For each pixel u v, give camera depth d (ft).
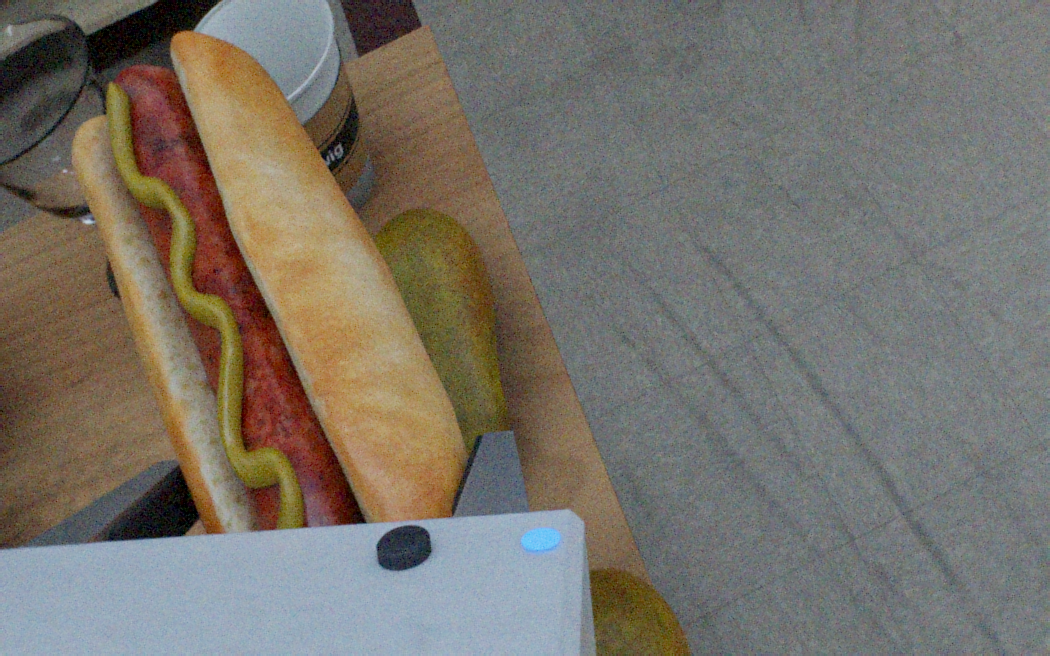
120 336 1.677
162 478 0.603
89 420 1.601
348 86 1.523
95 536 0.523
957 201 4.318
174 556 0.306
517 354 1.479
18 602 0.289
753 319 4.257
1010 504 3.629
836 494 3.795
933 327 4.048
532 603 0.246
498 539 0.285
